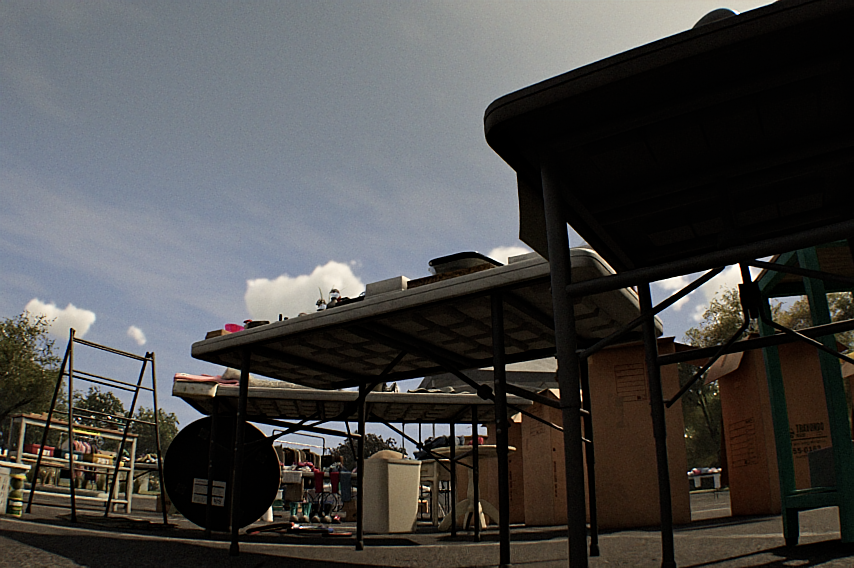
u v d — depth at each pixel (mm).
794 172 959
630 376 3802
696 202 1117
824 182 1024
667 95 819
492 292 1512
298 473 7276
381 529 3748
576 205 1085
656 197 1103
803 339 1029
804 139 898
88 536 1964
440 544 2675
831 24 650
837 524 1787
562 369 799
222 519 3403
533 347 2027
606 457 3681
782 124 830
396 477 3903
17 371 29698
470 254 1579
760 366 3585
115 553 1494
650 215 1172
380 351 2061
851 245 1058
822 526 1815
